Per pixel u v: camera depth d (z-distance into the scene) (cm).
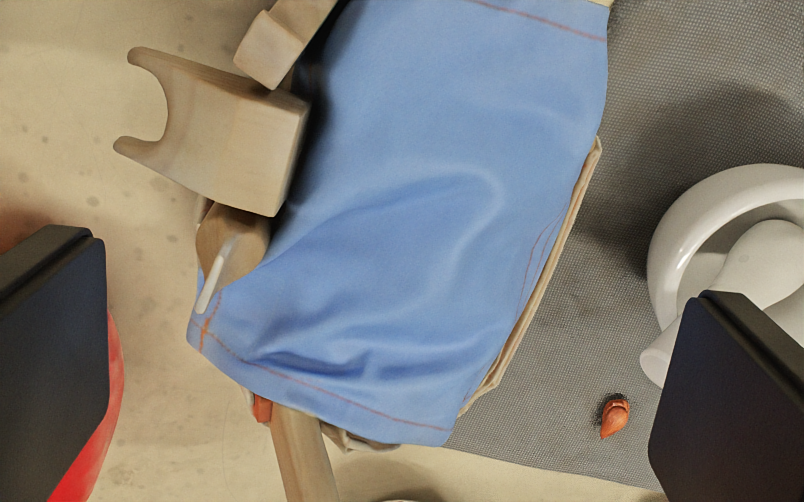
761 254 31.8
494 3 18.9
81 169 32.2
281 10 18.8
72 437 10.1
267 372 24.0
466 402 28.0
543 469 42.7
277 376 23.9
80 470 28.0
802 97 32.8
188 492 42.0
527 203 22.0
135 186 32.8
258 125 18.9
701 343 10.4
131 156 20.6
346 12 19.5
